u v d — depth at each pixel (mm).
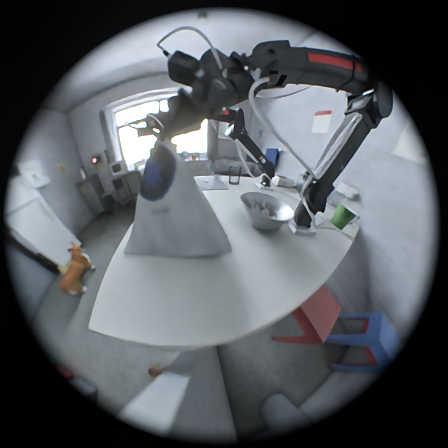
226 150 1713
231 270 135
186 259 145
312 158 598
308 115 393
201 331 69
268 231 209
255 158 364
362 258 267
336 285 449
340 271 442
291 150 98
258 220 173
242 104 1017
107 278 86
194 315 83
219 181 521
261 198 251
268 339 371
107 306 56
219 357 293
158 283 107
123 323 51
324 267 127
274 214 235
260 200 253
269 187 478
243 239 186
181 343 55
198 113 79
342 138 53
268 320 78
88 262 468
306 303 259
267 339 373
